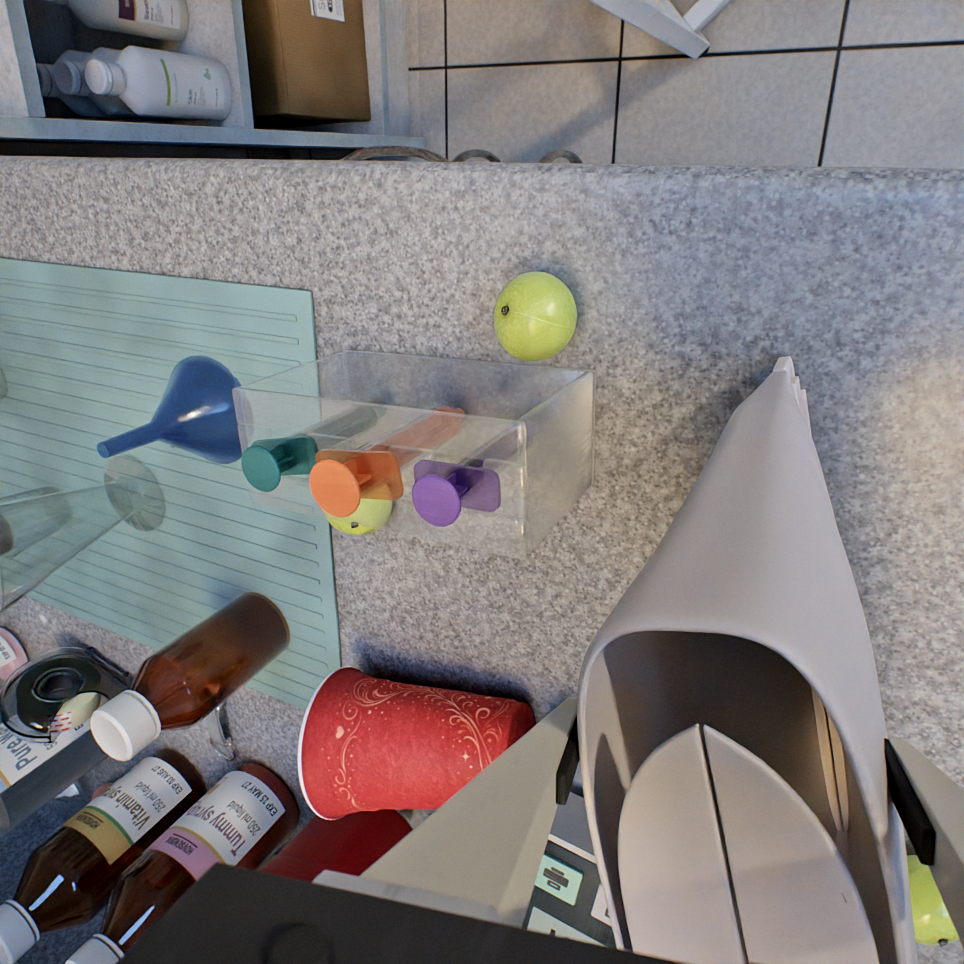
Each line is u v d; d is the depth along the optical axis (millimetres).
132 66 789
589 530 337
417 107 1258
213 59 889
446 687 415
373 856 417
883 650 294
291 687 476
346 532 369
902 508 272
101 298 433
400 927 75
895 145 972
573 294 303
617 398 309
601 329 302
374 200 330
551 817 134
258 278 376
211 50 900
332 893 80
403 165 324
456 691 388
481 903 95
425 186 317
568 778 139
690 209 271
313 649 453
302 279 364
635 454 314
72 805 702
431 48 1212
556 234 297
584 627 357
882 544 280
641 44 1069
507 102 1186
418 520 382
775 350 274
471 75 1198
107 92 777
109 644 568
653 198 276
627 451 315
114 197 404
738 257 269
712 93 1049
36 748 556
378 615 420
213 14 881
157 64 811
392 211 328
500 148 1216
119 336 436
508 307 288
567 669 370
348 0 1085
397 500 384
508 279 313
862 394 266
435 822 117
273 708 498
